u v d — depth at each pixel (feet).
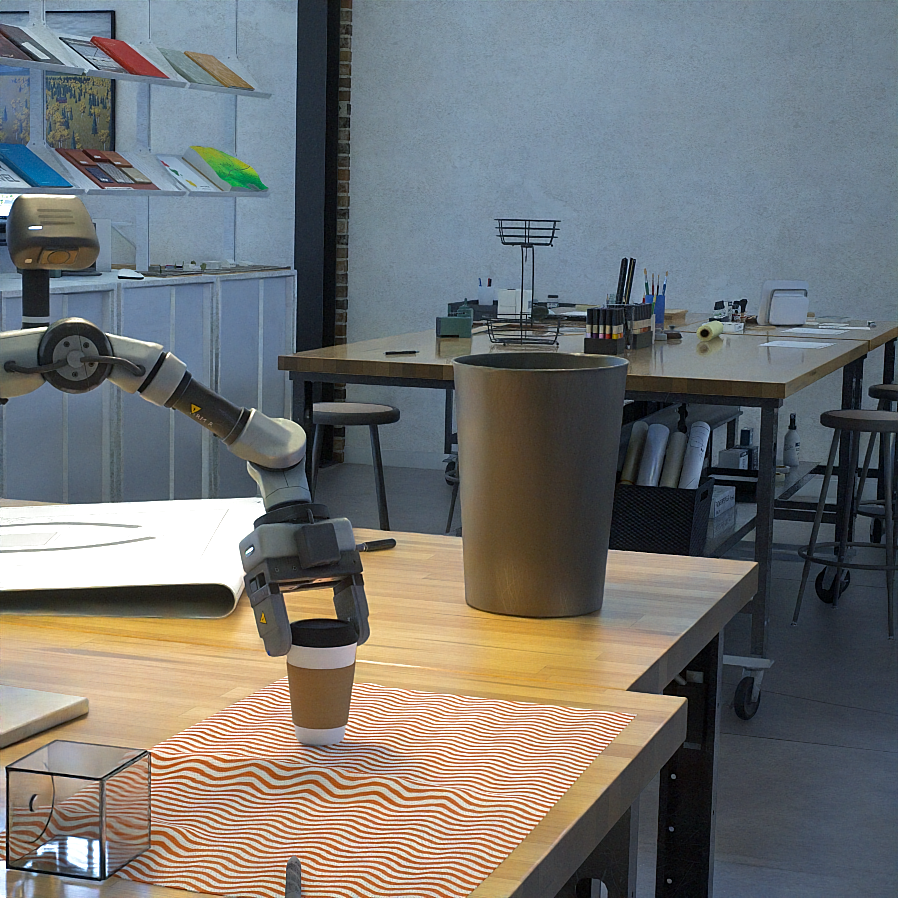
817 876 13.955
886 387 25.432
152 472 25.350
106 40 25.620
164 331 25.411
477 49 32.996
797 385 18.160
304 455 5.903
